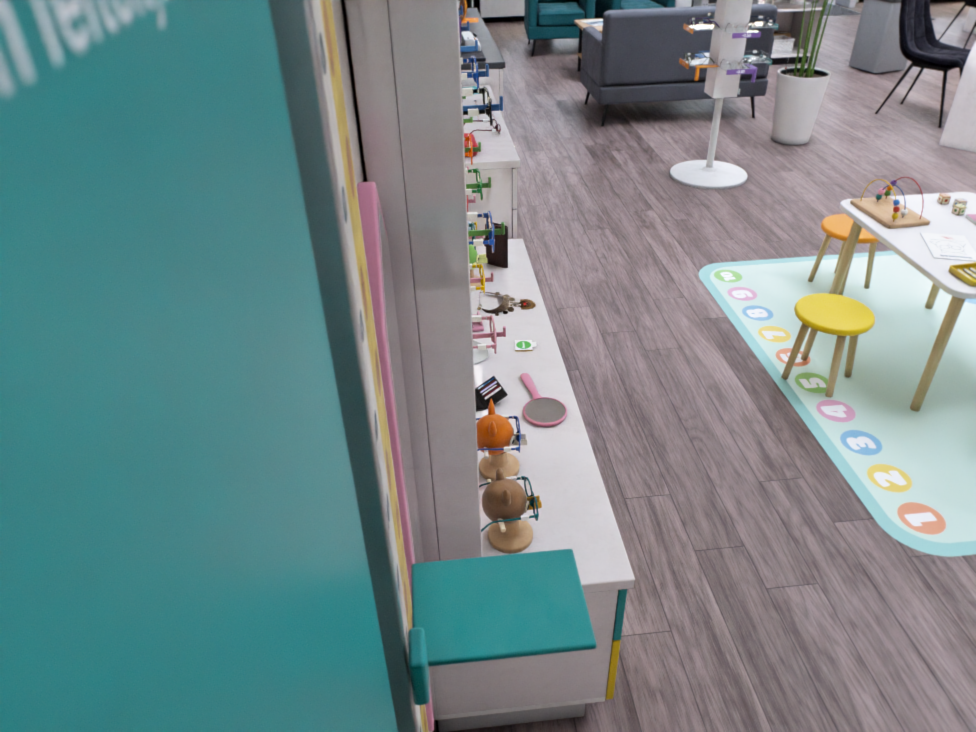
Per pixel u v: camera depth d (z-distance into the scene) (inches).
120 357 5.01
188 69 7.01
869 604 78.39
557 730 67.86
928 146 198.65
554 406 74.30
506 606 27.50
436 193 37.55
